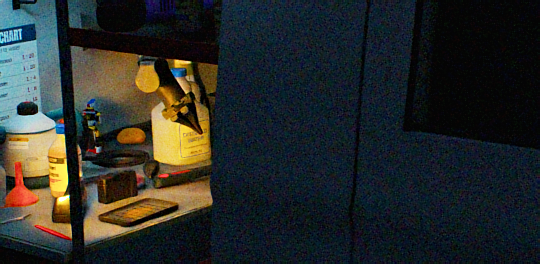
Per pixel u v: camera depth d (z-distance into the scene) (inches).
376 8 73.40
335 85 75.29
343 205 75.27
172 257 121.30
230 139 80.51
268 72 78.34
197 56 98.42
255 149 79.32
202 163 138.04
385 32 73.03
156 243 119.58
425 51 72.97
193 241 123.06
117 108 148.70
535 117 86.17
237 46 79.77
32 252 114.31
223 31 80.43
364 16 73.90
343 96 74.97
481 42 79.89
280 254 78.87
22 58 138.15
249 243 80.32
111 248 115.64
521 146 68.56
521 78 85.01
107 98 147.43
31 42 138.74
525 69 85.37
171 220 120.61
